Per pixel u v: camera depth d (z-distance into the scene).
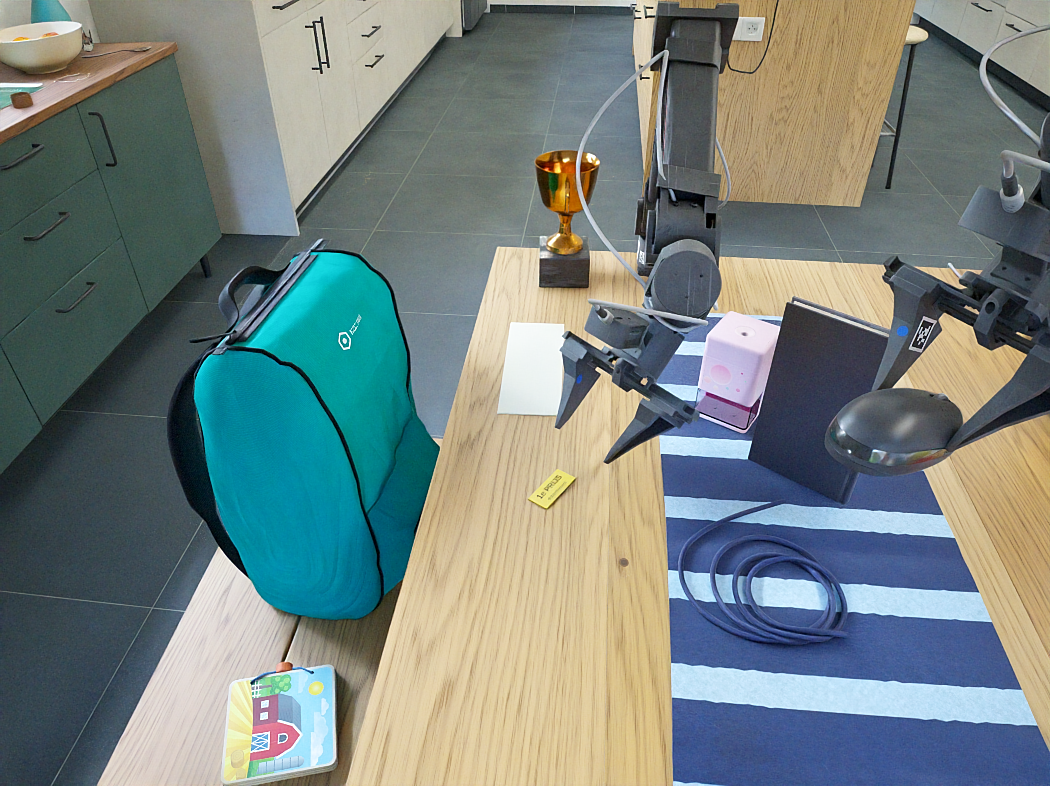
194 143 2.407
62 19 2.124
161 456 1.919
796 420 0.737
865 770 0.536
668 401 0.738
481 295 2.561
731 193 3.168
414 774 0.541
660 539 0.720
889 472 0.455
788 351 0.705
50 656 1.450
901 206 3.145
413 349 2.302
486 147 3.731
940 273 1.140
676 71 0.761
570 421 0.862
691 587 0.671
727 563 0.690
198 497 0.936
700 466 0.797
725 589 0.668
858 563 0.688
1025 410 0.465
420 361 2.251
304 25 2.857
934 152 3.675
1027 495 0.760
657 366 0.746
